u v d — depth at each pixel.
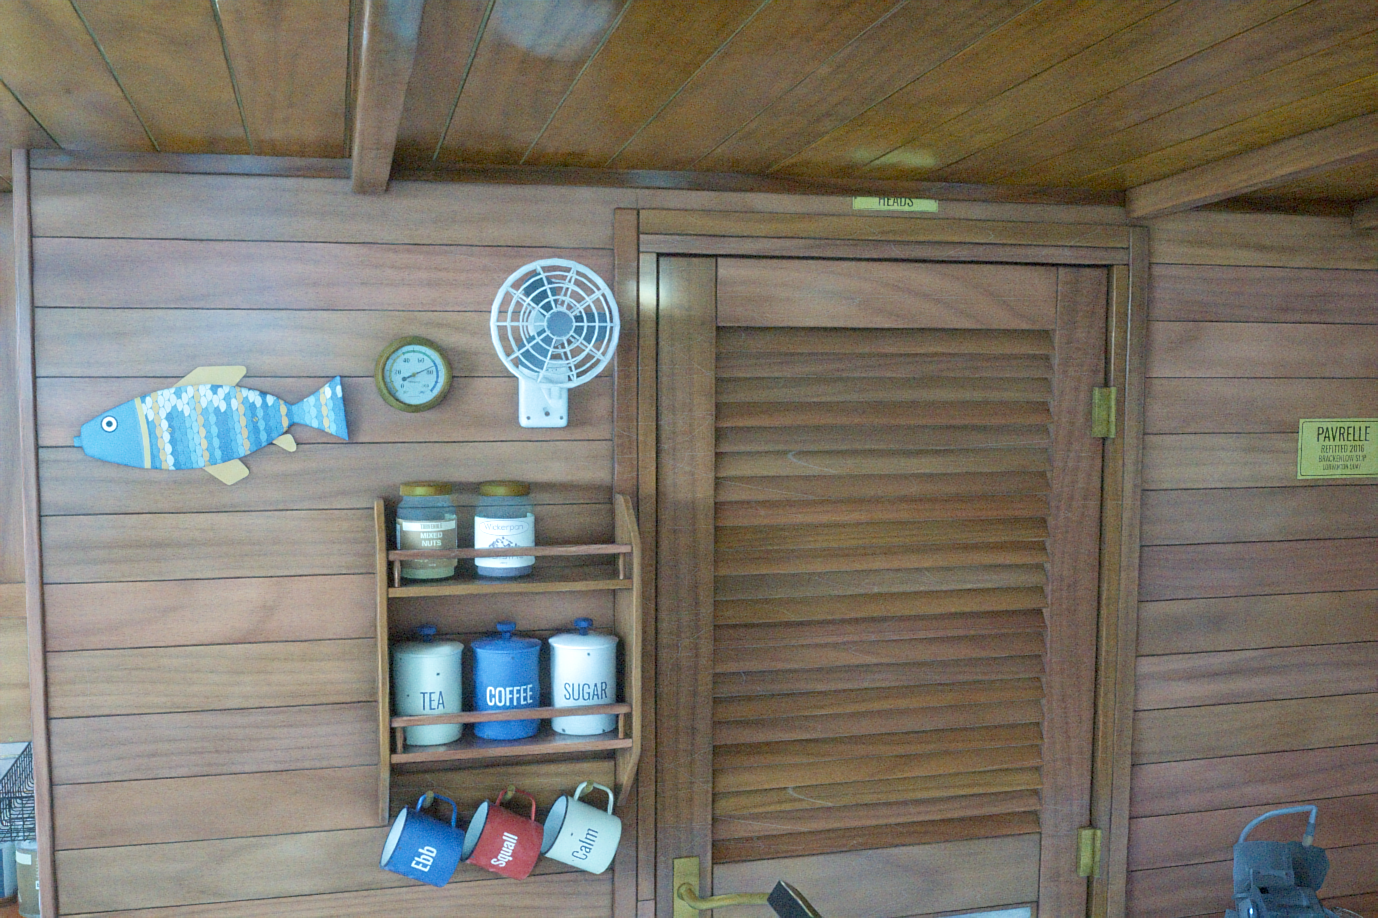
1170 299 2.119
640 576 1.804
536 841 1.833
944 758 2.102
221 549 1.789
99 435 1.728
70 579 1.744
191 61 1.318
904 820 2.079
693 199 1.912
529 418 1.853
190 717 1.796
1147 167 1.897
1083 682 2.137
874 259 2.014
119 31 1.217
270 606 1.811
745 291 1.945
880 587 2.040
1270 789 2.243
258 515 1.797
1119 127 1.650
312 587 1.823
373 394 1.822
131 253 1.731
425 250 1.824
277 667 1.820
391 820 1.875
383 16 1.051
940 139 1.710
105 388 1.736
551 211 1.863
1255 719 2.224
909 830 2.095
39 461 1.723
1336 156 1.630
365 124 1.405
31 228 1.698
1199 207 2.109
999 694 2.108
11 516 1.993
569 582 1.783
